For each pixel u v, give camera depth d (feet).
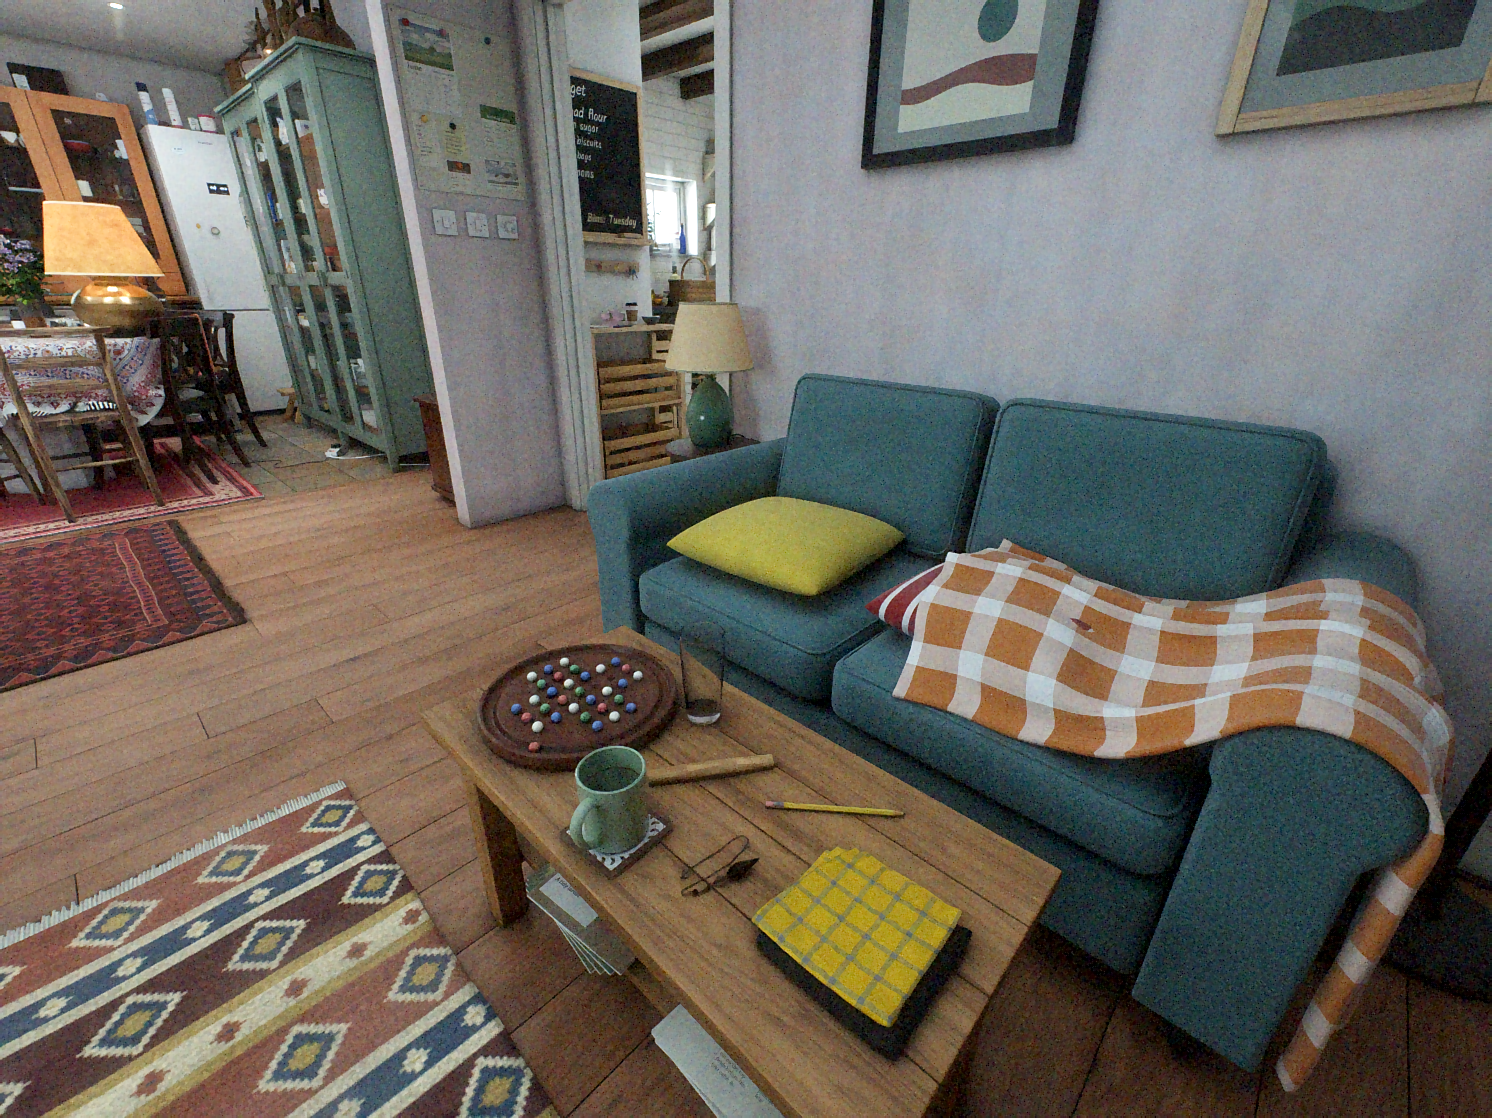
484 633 6.750
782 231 6.301
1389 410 3.791
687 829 2.549
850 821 2.595
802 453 5.474
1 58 14.078
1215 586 3.650
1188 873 2.610
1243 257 4.038
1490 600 3.731
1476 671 3.853
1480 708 3.887
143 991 3.328
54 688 5.788
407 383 12.086
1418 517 3.834
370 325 11.353
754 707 3.288
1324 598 3.097
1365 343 3.781
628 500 4.689
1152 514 3.819
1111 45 4.191
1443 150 3.391
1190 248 4.202
